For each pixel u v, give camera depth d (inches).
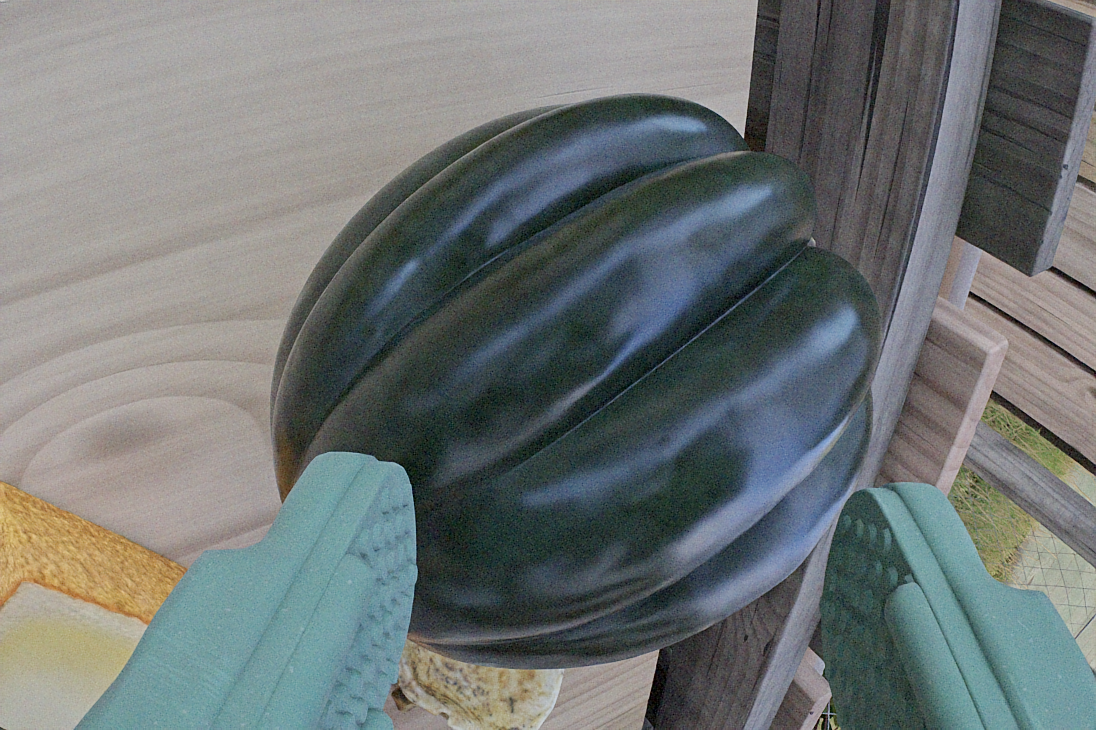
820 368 4.49
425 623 4.69
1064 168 7.40
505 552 4.32
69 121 5.09
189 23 5.23
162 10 5.06
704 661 15.72
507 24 6.65
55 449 6.34
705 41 7.87
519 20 6.68
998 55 7.62
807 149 9.43
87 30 4.81
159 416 6.81
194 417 7.02
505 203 4.73
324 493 3.18
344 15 5.86
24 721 5.72
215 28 5.36
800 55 8.98
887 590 2.92
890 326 9.22
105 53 4.98
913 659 2.38
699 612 5.17
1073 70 6.80
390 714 11.31
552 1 6.74
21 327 5.64
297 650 2.34
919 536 2.96
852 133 8.70
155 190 5.77
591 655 5.20
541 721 9.80
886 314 9.15
